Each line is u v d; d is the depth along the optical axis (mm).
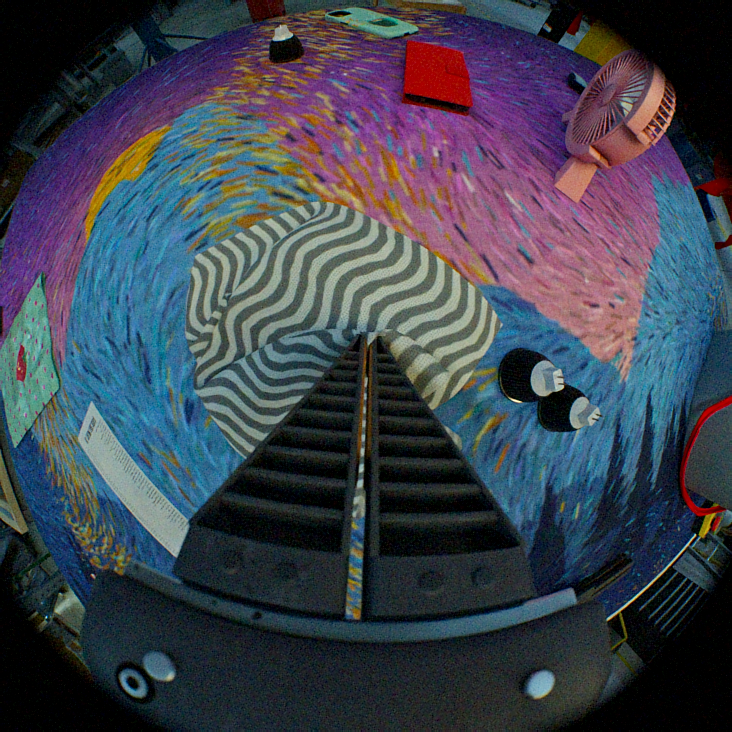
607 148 139
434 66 205
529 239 231
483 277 232
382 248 184
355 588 239
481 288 232
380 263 183
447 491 61
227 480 58
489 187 229
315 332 170
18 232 213
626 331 236
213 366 213
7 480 302
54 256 220
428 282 184
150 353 229
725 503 119
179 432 232
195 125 220
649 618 653
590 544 245
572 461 239
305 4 968
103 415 229
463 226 230
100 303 225
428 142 226
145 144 219
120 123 214
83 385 228
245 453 211
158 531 234
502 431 236
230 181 225
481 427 236
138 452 231
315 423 86
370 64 221
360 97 223
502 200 229
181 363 230
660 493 247
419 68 205
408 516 54
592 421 182
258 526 59
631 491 244
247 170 224
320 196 227
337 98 223
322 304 183
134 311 227
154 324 228
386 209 228
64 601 1111
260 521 57
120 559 236
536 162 228
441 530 56
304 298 183
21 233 214
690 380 242
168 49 684
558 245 232
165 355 229
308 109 223
